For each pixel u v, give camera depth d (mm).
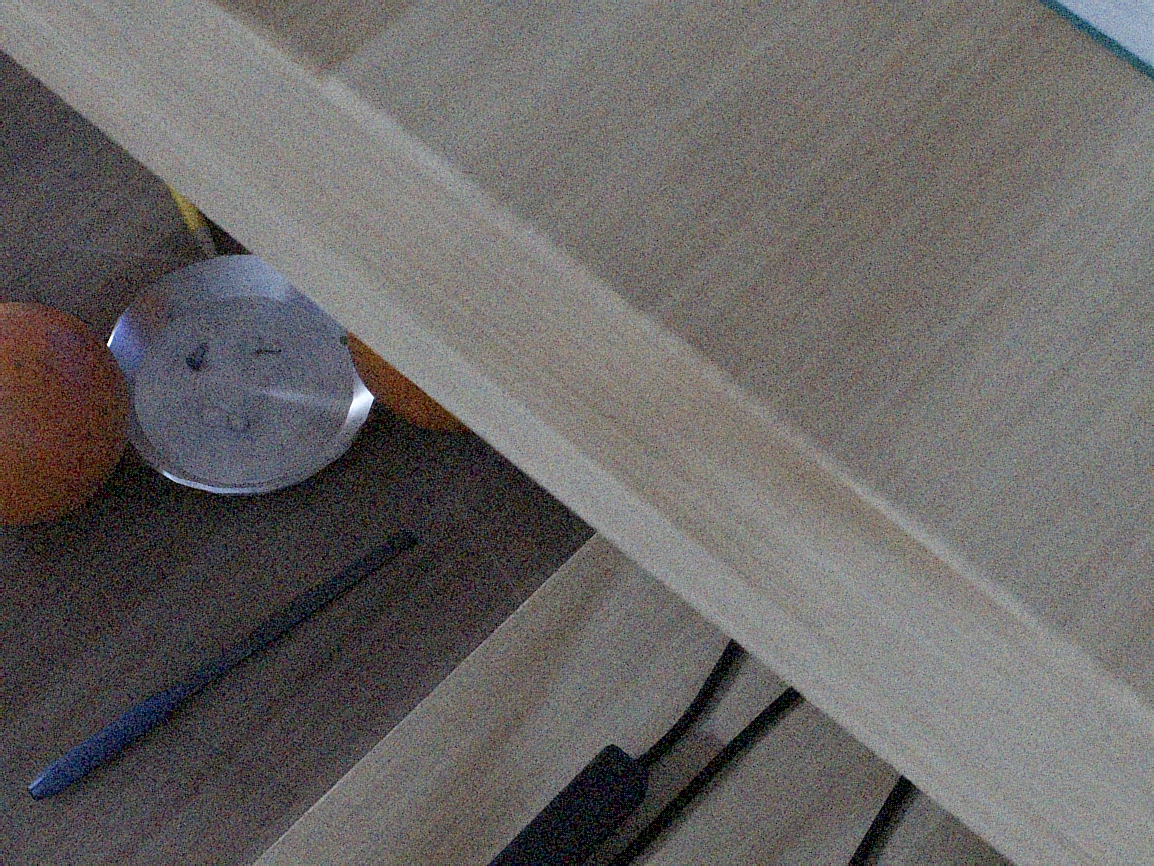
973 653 100
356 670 884
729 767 462
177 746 866
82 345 864
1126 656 95
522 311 107
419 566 906
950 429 100
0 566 896
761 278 103
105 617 889
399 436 932
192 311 949
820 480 99
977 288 103
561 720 465
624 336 103
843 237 104
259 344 937
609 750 451
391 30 108
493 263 106
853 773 463
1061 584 97
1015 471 99
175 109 118
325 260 118
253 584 899
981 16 110
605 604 477
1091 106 108
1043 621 96
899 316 102
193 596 895
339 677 883
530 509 920
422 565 906
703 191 105
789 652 111
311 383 936
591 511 115
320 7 109
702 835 456
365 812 454
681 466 107
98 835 848
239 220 121
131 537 905
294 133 111
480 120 106
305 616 890
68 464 860
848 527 100
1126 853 102
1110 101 109
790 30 109
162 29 114
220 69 112
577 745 463
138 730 859
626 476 111
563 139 106
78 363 859
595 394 108
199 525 909
